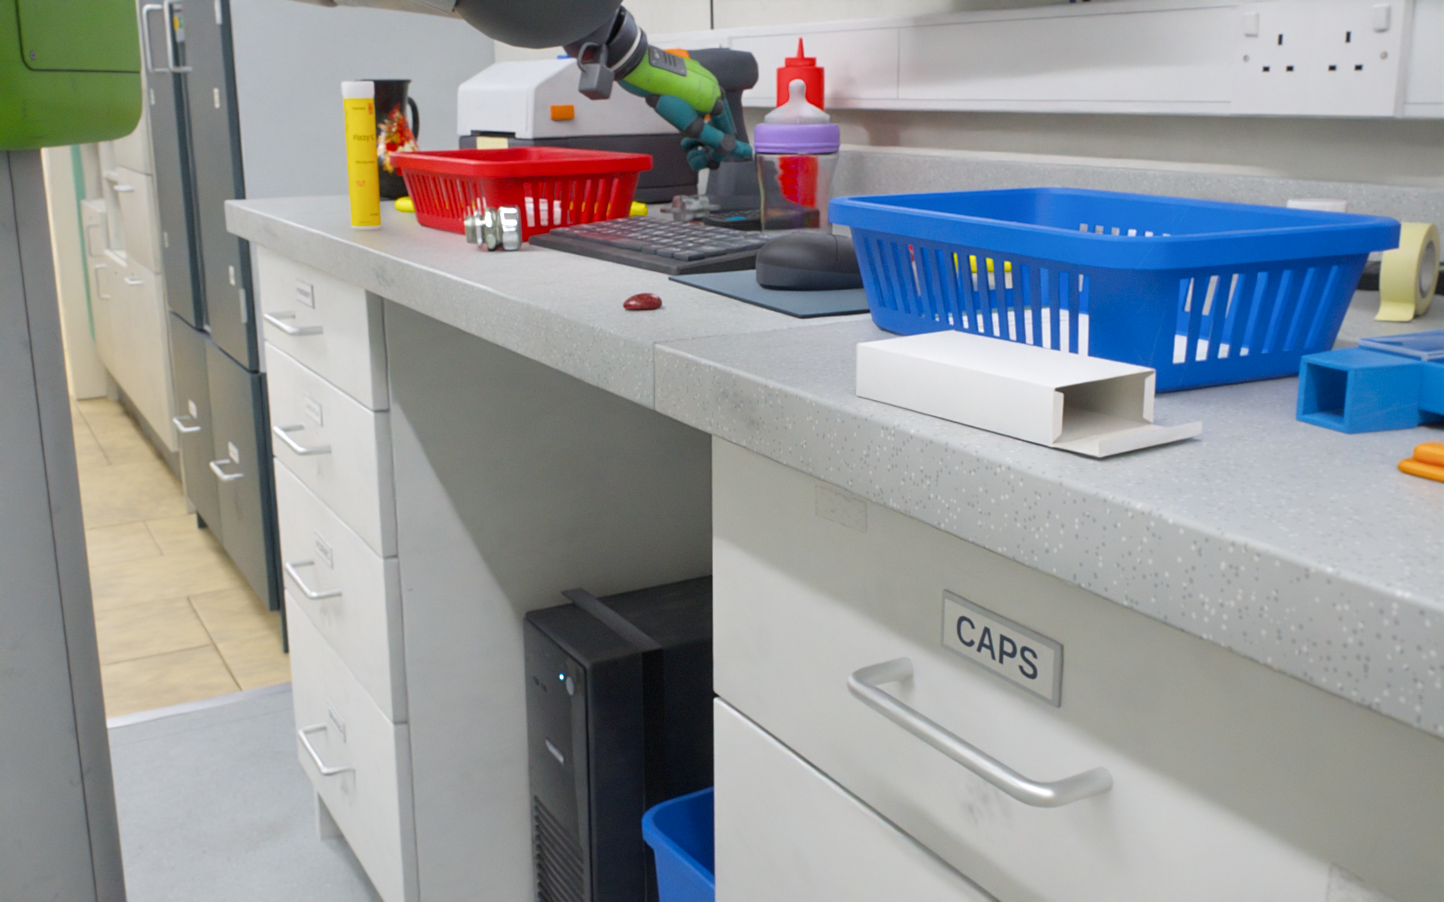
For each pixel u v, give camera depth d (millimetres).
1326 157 1134
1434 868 437
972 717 632
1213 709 508
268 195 2520
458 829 1587
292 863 1971
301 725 1958
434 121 2640
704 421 744
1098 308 632
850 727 722
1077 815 578
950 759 650
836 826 745
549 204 1288
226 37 2440
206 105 2625
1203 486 499
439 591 1519
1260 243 619
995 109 1403
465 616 1539
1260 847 497
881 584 682
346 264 1329
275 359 1822
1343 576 412
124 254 4195
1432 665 390
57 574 839
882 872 712
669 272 1062
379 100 1744
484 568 1539
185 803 2140
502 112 1618
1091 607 557
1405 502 478
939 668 649
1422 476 506
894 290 787
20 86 709
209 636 2792
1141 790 545
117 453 4199
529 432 1533
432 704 1541
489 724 1580
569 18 619
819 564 729
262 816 2099
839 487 640
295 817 2095
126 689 2548
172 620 2876
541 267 1115
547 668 1484
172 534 3431
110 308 4352
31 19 713
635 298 896
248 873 1947
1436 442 512
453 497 1505
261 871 1952
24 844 840
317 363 1626
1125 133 1317
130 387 4147
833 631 725
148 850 2009
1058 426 550
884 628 684
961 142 1522
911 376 613
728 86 1490
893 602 675
